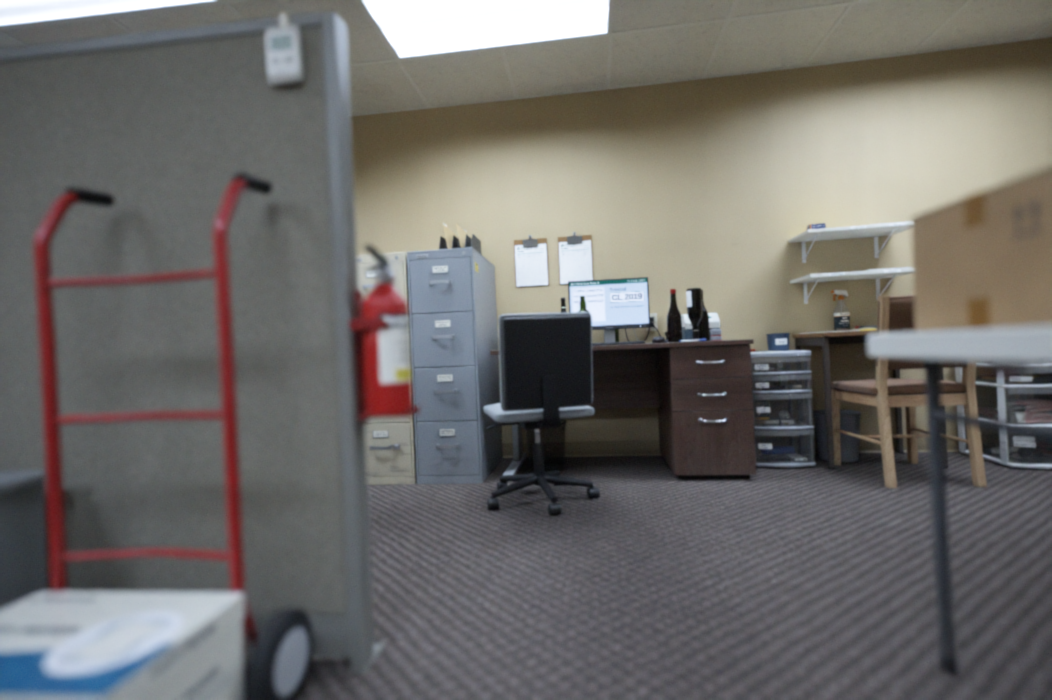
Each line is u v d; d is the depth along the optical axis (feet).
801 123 10.887
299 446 4.087
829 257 10.831
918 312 3.715
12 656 2.836
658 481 9.145
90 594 3.526
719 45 9.937
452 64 10.161
